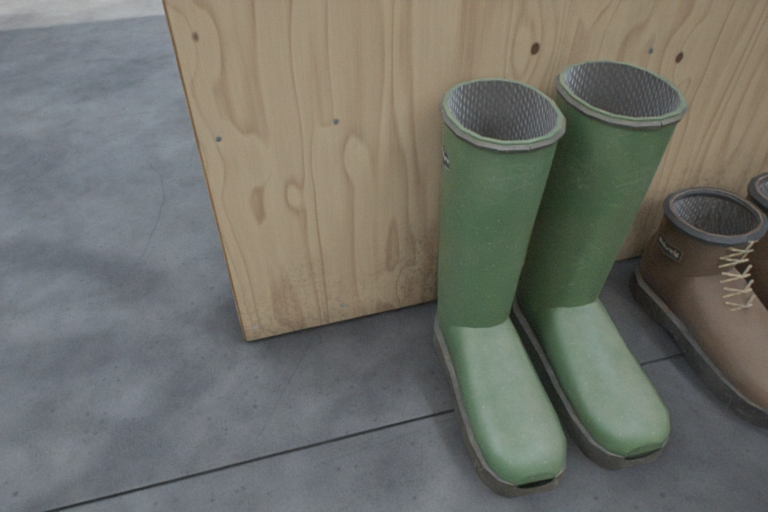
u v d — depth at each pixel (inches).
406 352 35.08
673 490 28.17
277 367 34.79
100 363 35.79
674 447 29.77
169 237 44.32
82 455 31.29
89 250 43.71
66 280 41.44
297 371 34.49
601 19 27.76
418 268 35.42
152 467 30.55
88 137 56.06
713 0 28.55
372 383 33.58
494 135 27.79
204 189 48.69
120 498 29.42
